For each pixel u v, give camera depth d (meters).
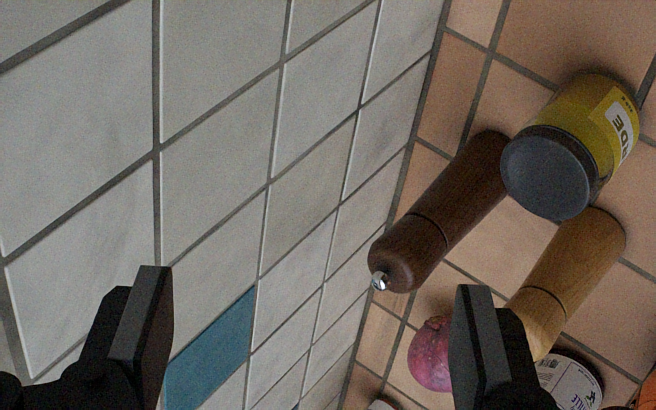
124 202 0.440
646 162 0.630
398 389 0.988
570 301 0.625
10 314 0.409
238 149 0.512
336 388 1.023
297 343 0.804
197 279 0.558
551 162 0.560
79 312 0.459
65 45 0.342
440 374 0.806
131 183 0.436
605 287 0.720
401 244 0.609
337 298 0.832
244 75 0.472
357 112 0.634
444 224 0.632
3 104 0.330
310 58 0.524
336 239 0.740
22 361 0.439
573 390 0.752
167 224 0.489
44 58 0.336
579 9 0.594
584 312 0.750
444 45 0.682
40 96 0.346
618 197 0.662
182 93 0.431
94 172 0.405
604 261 0.654
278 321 0.730
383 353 0.964
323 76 0.552
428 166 0.766
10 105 0.334
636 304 0.710
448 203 0.642
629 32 0.580
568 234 0.660
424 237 0.619
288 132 0.554
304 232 0.670
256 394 0.784
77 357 0.482
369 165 0.709
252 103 0.496
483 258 0.788
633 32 0.579
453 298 0.843
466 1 0.646
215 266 0.570
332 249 0.746
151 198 0.459
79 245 0.426
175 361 0.597
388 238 0.615
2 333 0.416
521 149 0.568
